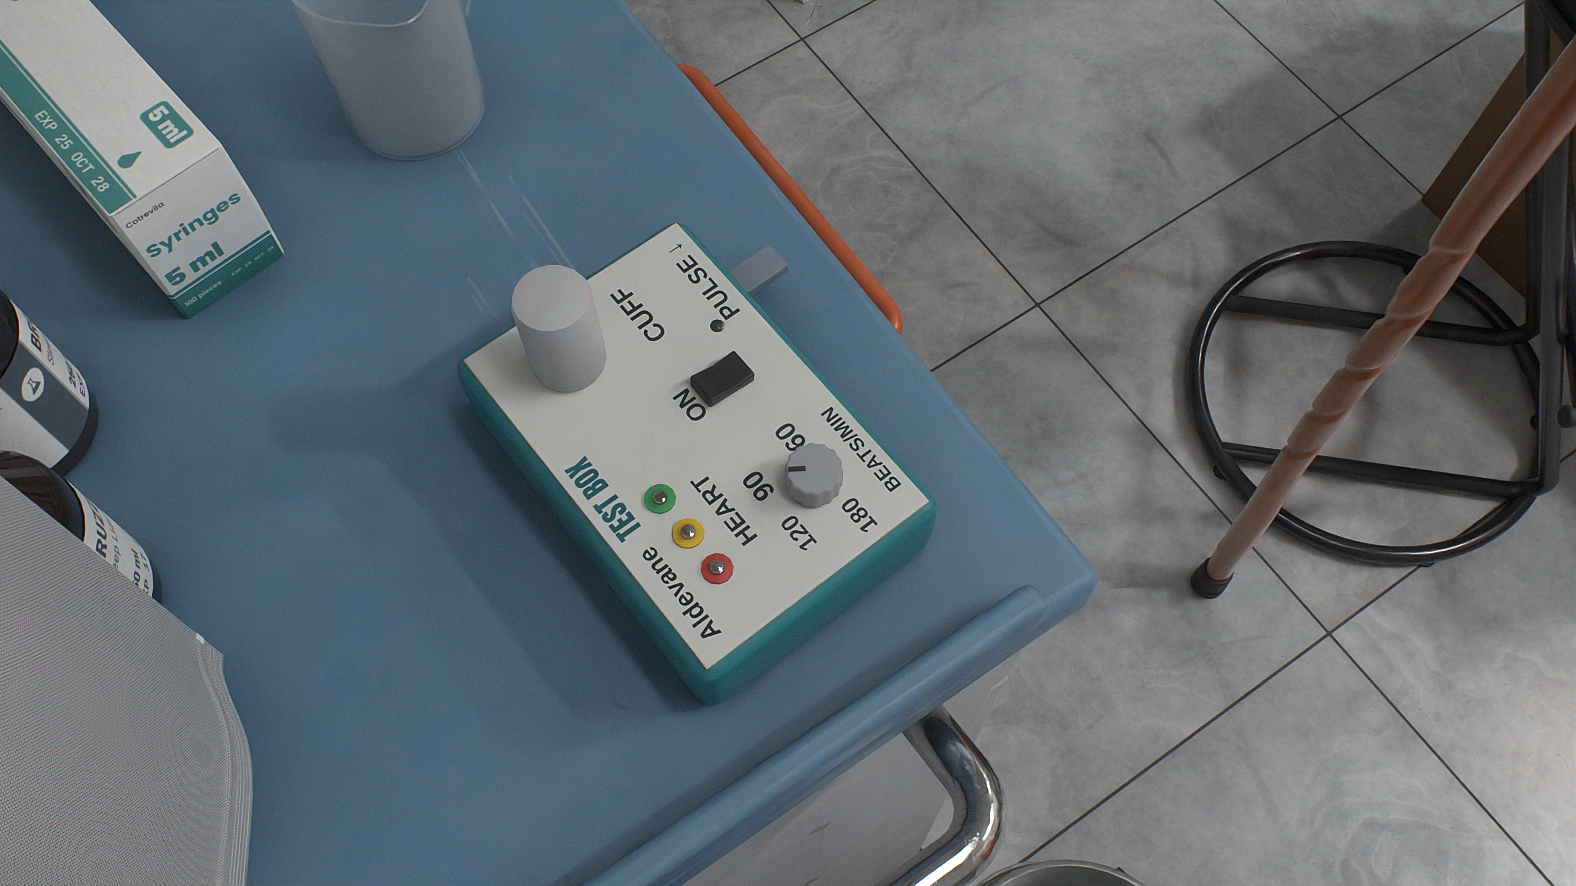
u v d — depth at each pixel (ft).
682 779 1.744
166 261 1.916
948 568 1.864
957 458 1.934
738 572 1.699
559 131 2.178
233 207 1.935
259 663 1.810
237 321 2.031
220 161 1.862
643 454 1.767
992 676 2.198
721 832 1.653
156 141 1.846
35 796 1.246
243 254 2.015
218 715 1.689
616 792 1.737
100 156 1.836
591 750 1.760
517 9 2.285
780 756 1.686
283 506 1.905
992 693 2.439
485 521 1.895
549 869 1.697
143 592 1.587
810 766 1.682
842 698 1.788
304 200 2.123
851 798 2.327
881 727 1.723
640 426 1.784
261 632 1.828
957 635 1.751
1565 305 4.034
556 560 1.870
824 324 2.026
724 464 1.761
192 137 1.849
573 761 1.754
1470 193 2.946
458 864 1.700
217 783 1.631
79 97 1.878
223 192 1.903
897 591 1.850
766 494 1.743
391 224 2.103
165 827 1.480
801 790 1.754
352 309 2.039
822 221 2.357
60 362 1.858
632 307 1.861
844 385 1.983
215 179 1.877
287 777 1.746
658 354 1.830
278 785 1.742
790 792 1.701
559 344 1.689
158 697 1.507
